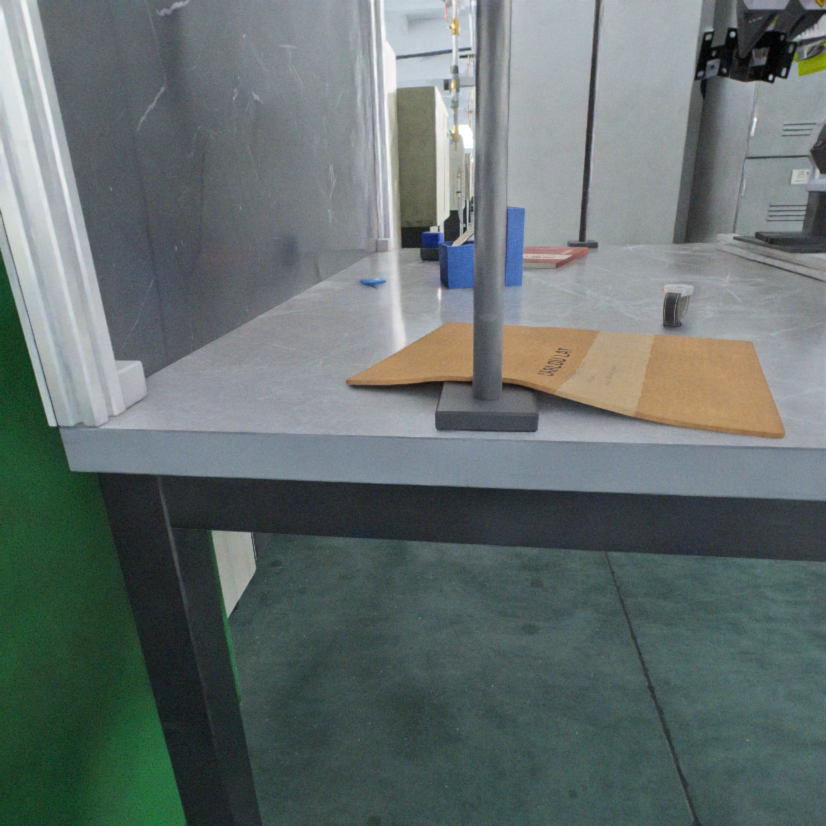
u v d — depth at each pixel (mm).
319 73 890
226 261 598
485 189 313
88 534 589
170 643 440
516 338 530
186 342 524
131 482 390
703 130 2282
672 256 1091
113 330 423
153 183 467
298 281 818
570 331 546
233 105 605
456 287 820
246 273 647
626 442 321
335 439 345
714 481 321
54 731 543
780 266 907
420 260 1153
